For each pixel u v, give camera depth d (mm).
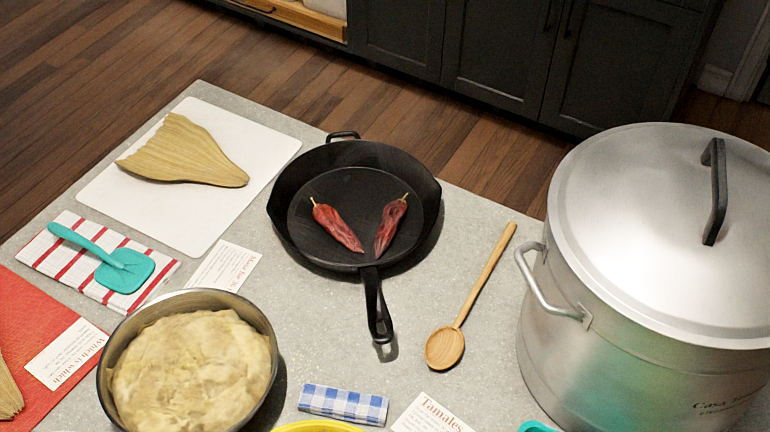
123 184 1228
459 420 961
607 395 837
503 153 2633
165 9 3199
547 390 931
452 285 1104
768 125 2744
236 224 1178
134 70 2922
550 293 842
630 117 2386
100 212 1190
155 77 2894
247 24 3132
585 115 2474
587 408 879
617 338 763
